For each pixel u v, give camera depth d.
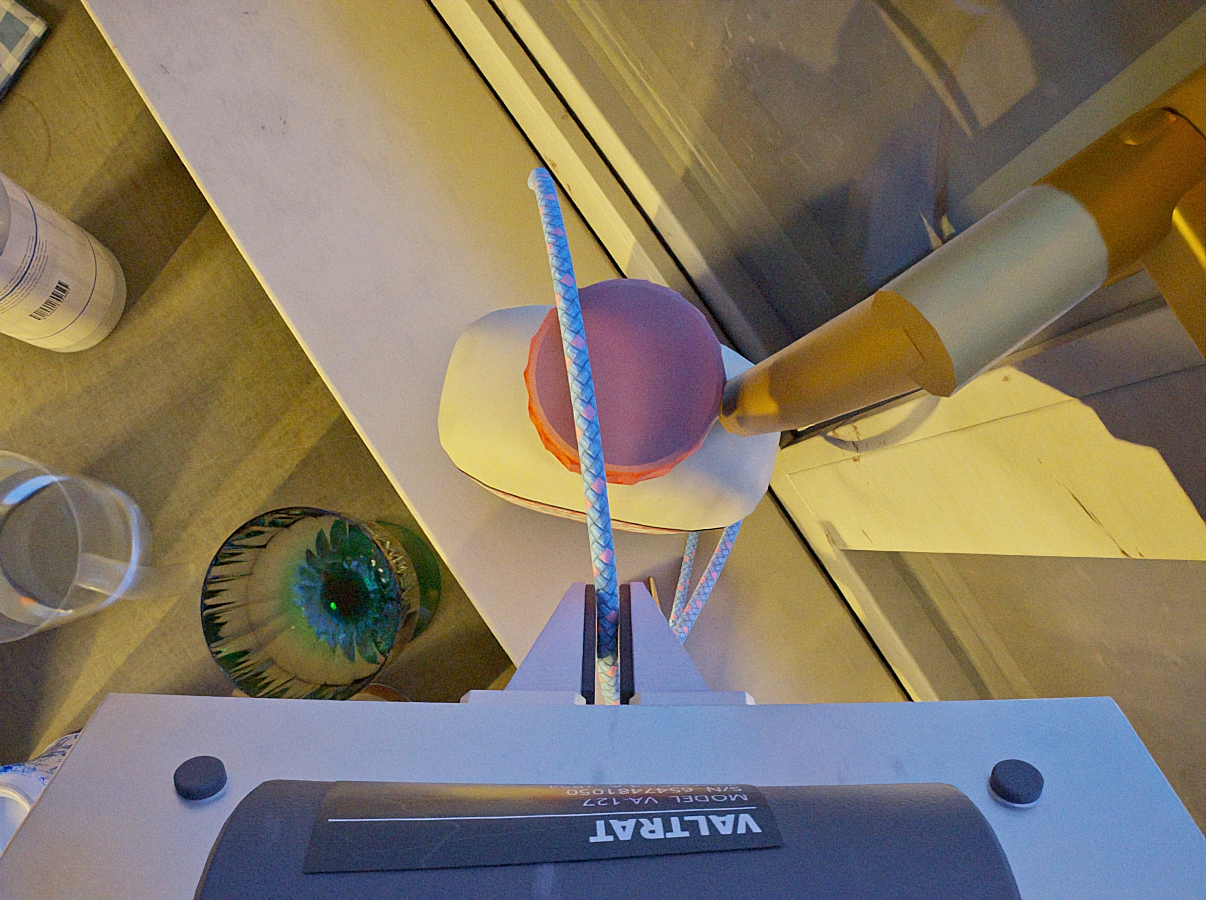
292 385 0.601
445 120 0.412
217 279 0.602
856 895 0.077
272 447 0.598
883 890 0.077
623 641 0.173
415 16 0.414
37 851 0.102
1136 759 0.114
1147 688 1.537
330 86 0.410
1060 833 0.104
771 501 0.410
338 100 0.410
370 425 0.403
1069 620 0.433
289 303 0.404
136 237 0.601
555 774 0.115
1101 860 0.100
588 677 0.164
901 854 0.080
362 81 0.411
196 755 0.117
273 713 0.124
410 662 0.595
